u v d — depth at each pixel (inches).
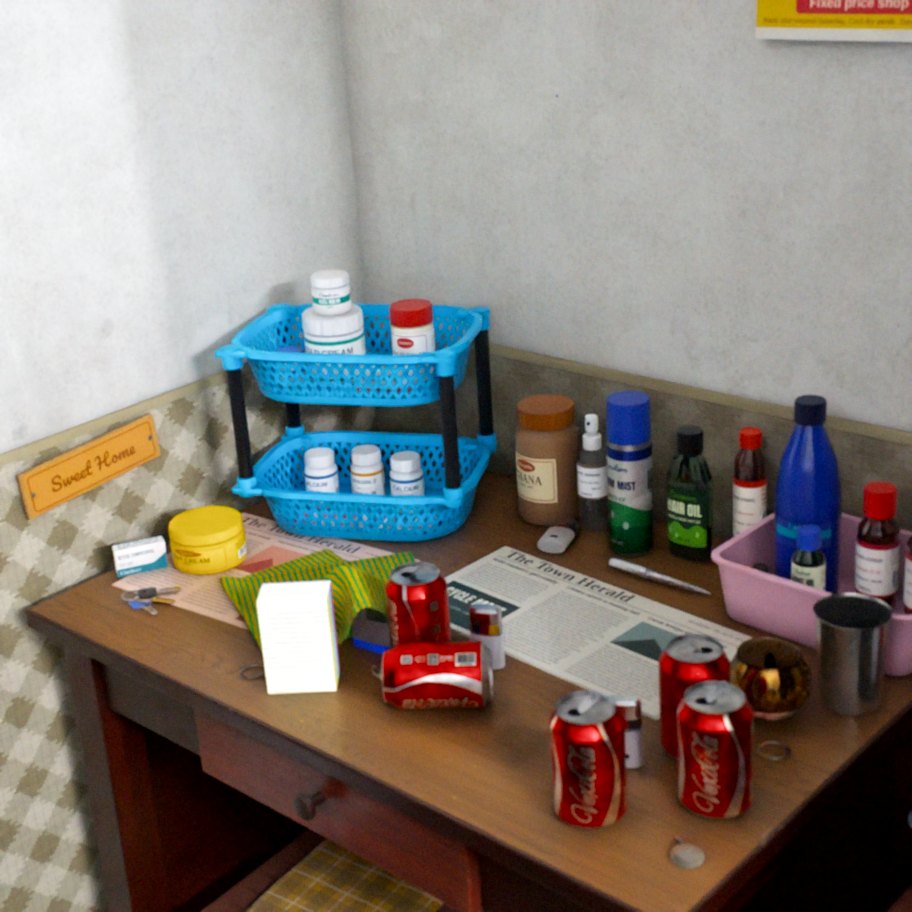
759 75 64.58
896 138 61.42
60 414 72.18
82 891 79.31
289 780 61.69
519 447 74.51
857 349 65.65
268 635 61.42
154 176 73.37
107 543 75.56
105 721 71.91
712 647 55.36
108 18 69.77
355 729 59.54
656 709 59.21
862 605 58.88
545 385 78.34
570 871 50.77
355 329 74.13
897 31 59.30
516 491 79.61
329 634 61.31
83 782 77.75
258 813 83.06
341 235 83.53
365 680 62.90
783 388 68.83
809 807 53.64
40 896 77.32
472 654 59.33
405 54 77.79
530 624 66.07
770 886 76.42
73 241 70.73
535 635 65.16
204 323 77.55
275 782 62.46
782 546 65.57
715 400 71.22
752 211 66.91
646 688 60.66
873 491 63.04
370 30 78.91
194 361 77.58
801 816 53.29
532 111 73.39
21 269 69.01
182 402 77.22
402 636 62.00
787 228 66.02
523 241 76.47
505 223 76.90
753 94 65.05
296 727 59.98
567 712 51.97
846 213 63.92
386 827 58.07
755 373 69.58
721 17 64.93
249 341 75.36
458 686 59.05
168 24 72.25
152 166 73.17
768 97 64.62
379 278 84.62
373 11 78.33
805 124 63.88
